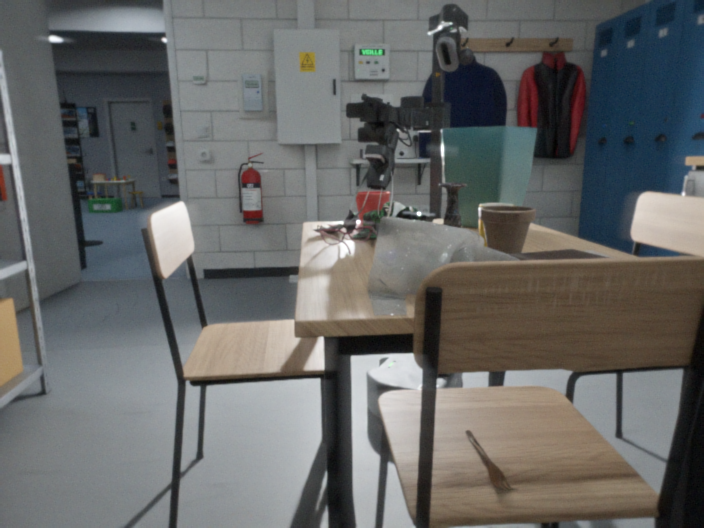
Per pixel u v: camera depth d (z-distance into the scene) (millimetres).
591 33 3919
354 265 1027
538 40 3875
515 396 1097
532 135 1466
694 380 675
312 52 3646
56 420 1928
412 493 791
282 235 4029
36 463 1665
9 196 3178
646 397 2049
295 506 1440
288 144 3887
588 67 3969
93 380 2259
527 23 3864
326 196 3998
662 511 747
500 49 3864
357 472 1586
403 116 1603
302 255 1133
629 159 3312
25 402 2072
